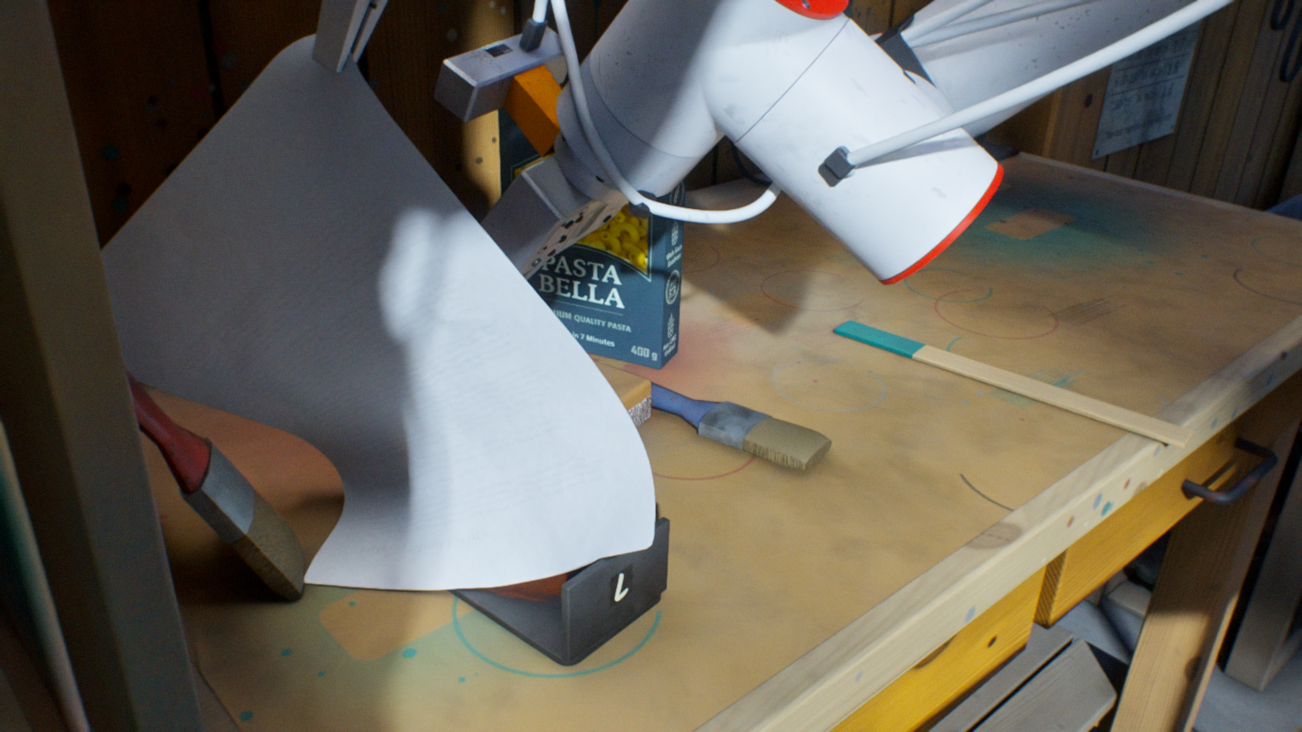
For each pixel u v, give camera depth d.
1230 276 0.999
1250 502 1.179
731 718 0.483
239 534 0.516
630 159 0.524
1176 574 1.270
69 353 0.253
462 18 0.947
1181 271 1.007
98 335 0.256
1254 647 1.692
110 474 0.271
